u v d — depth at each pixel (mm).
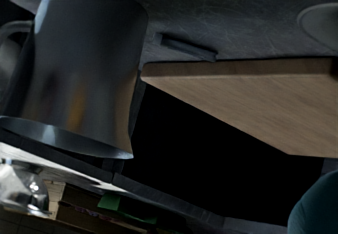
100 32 759
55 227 3023
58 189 2613
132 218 2634
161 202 2491
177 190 3459
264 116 997
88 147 844
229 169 3588
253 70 853
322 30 694
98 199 2686
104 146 833
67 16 761
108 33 762
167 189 3418
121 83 769
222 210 3569
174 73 941
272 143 1131
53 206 2601
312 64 799
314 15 664
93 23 759
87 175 2290
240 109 995
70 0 767
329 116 918
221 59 896
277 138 1093
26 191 2306
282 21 737
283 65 825
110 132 750
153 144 3354
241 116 1028
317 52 792
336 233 109
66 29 757
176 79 941
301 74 806
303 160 3366
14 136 2120
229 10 746
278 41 791
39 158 2185
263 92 895
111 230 2725
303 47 788
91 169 2299
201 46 870
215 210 3534
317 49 783
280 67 827
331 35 701
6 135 2103
